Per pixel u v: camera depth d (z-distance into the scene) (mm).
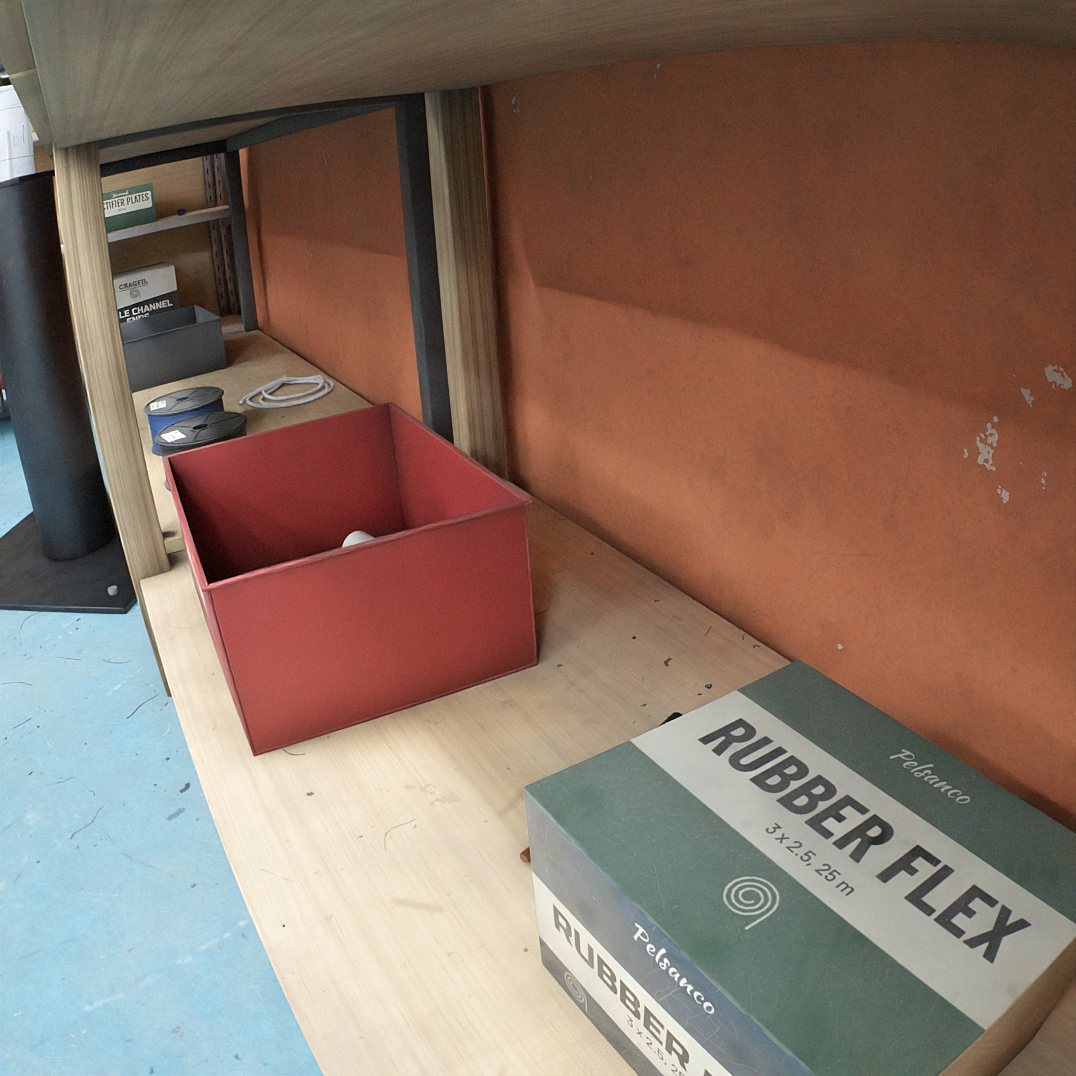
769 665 812
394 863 610
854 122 602
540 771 700
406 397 1637
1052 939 313
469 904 572
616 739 731
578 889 427
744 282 775
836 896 363
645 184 856
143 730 1050
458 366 1187
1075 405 511
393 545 721
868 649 759
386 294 1594
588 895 417
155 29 305
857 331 674
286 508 1037
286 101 858
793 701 501
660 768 458
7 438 2365
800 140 658
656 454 979
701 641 858
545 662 843
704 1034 348
